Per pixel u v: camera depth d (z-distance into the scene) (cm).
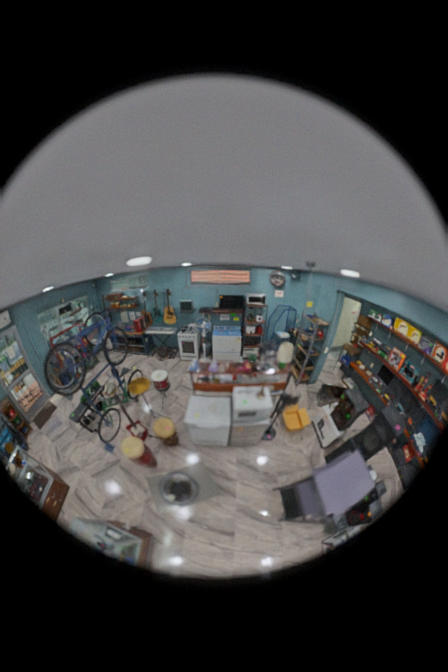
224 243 72.4
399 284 49.9
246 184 15.2
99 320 414.8
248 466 138.3
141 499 74.6
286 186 13.5
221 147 7.2
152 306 402.6
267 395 152.1
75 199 8.9
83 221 17.0
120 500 60.8
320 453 126.8
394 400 93.8
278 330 406.4
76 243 27.3
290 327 387.9
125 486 86.1
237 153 8.1
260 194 18.0
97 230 25.1
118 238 38.6
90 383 163.8
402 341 109.0
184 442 179.4
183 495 89.2
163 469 129.8
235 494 97.5
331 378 285.9
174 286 376.3
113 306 391.0
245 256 143.3
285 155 6.8
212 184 15.8
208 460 151.3
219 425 142.2
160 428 154.7
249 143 6.1
